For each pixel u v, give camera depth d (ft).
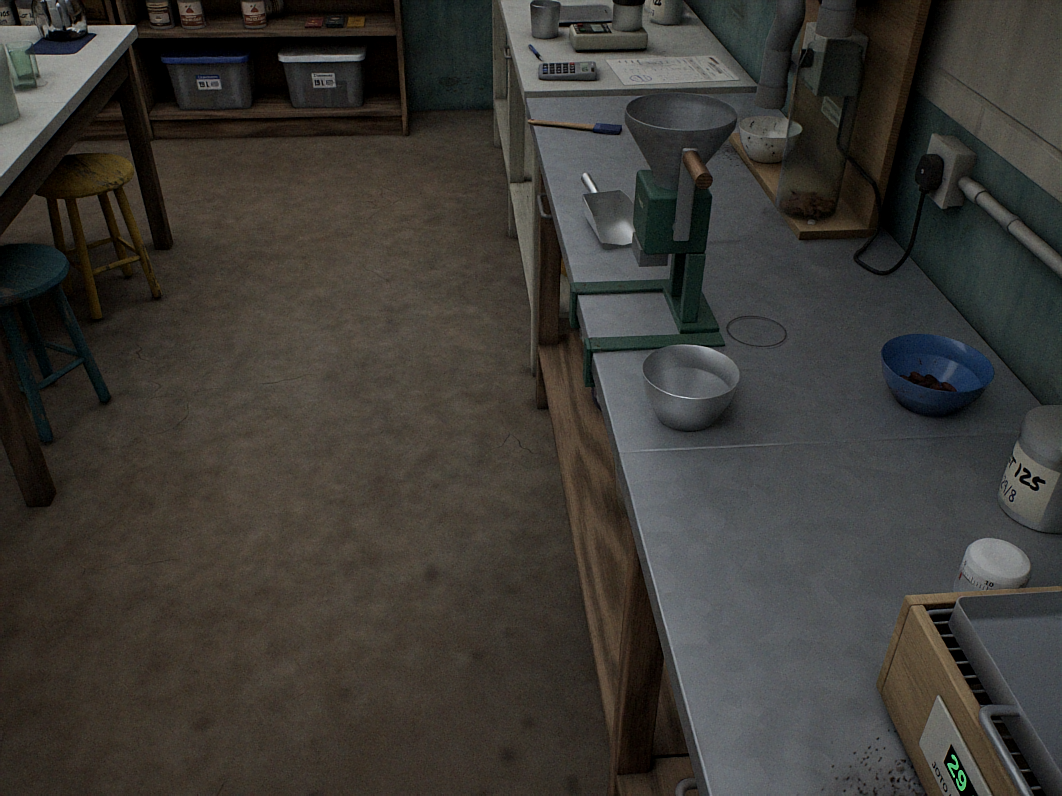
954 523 3.637
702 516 3.653
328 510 7.814
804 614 3.263
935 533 3.591
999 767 2.322
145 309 10.381
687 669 3.070
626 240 5.535
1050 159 4.161
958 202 4.853
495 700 6.334
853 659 3.111
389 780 5.859
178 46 14.316
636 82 7.890
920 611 2.715
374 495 7.968
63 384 9.225
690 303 4.666
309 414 8.872
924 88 5.208
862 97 5.561
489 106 15.650
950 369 4.348
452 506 7.867
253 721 6.191
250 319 10.235
